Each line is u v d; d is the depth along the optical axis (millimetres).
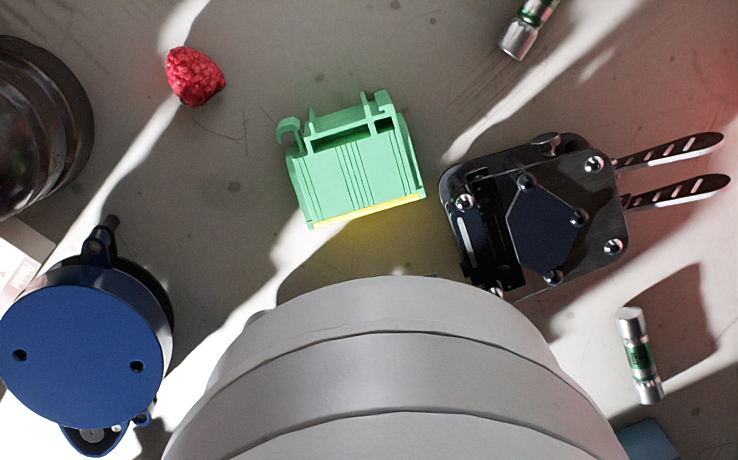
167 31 318
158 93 328
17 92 281
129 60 322
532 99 334
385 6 316
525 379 101
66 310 308
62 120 310
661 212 358
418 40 322
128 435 404
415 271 368
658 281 373
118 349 316
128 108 331
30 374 320
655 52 326
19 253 320
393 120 306
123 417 331
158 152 340
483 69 328
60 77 311
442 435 84
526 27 308
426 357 100
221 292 370
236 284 368
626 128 340
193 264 363
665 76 331
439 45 323
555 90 332
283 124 316
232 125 335
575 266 329
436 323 109
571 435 93
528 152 335
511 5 317
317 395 95
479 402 92
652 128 341
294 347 109
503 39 312
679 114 338
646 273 371
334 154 311
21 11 313
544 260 324
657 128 341
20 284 334
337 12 316
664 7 319
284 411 94
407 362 99
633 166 317
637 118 338
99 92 328
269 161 343
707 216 359
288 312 152
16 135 269
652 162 314
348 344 105
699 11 320
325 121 323
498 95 333
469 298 149
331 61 325
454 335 107
